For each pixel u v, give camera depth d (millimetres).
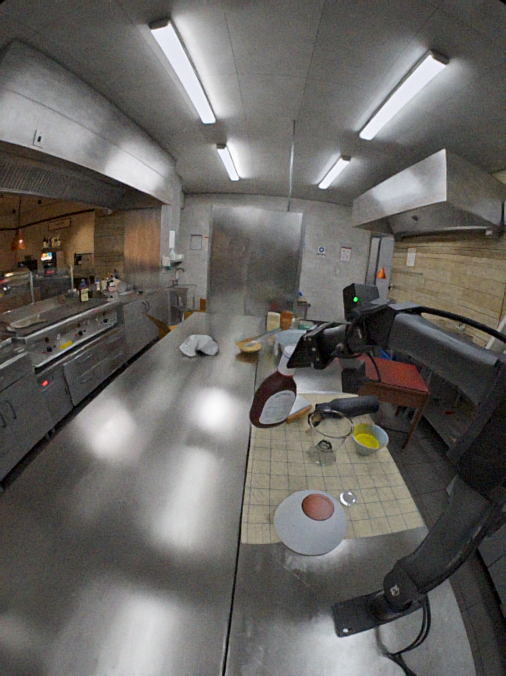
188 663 141
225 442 675
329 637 191
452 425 1623
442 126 975
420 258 2756
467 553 120
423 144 1343
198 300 5120
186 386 950
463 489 161
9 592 124
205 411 809
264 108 1378
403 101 853
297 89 1075
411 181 1636
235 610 250
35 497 359
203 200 4375
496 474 122
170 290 3517
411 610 197
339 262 4662
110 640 143
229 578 311
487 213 1197
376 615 203
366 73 747
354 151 1916
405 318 289
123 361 2501
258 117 1531
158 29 433
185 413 786
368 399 788
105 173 1381
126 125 1379
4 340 1142
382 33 382
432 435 1803
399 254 3329
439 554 161
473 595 434
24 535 259
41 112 583
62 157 914
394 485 518
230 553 362
